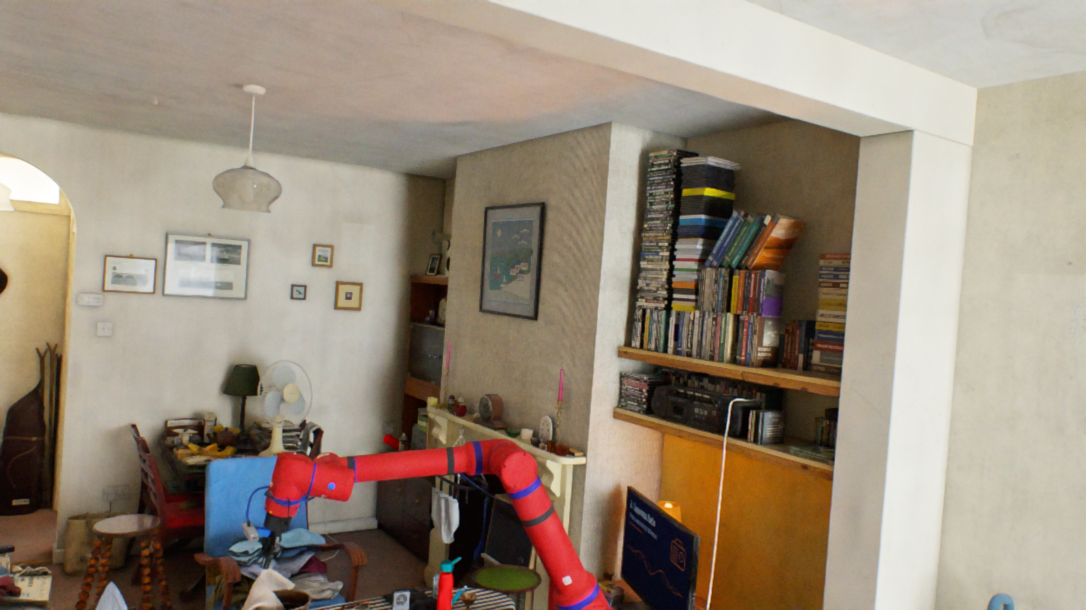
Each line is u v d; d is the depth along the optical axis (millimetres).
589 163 3758
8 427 5602
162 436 5116
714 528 3595
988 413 2603
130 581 4627
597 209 3685
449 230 6038
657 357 3476
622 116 3516
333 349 5709
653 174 3604
